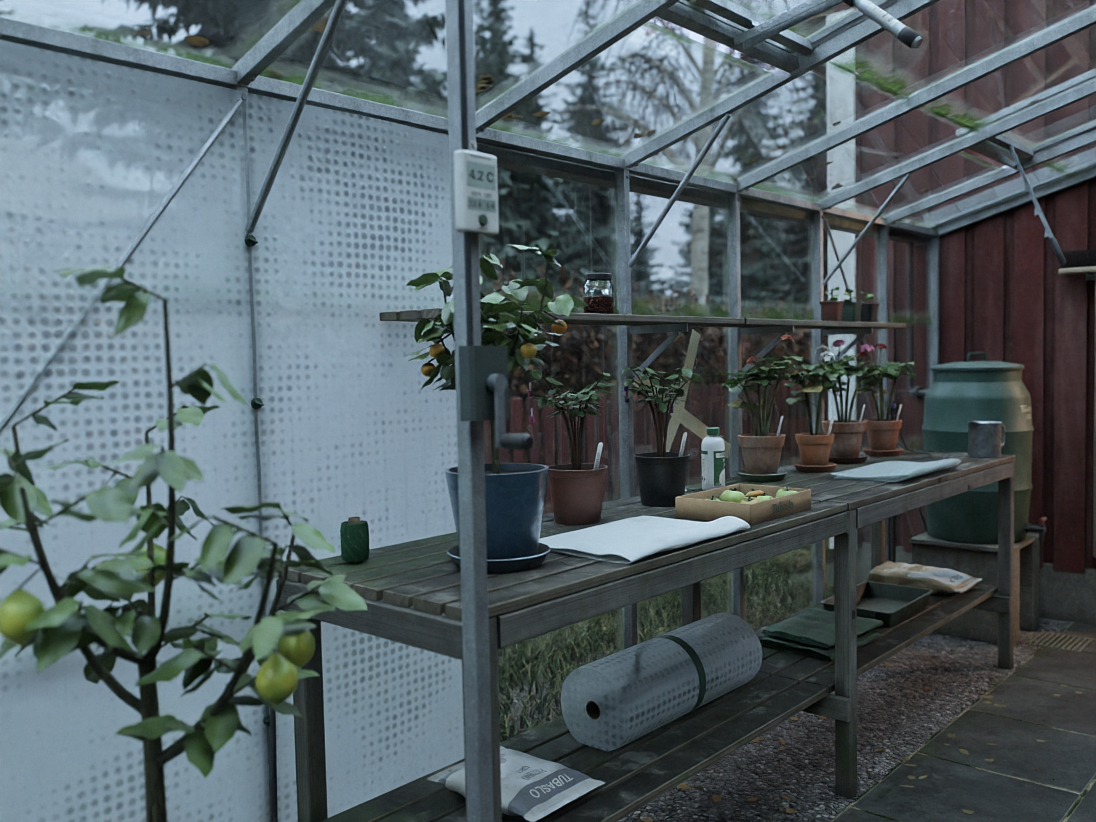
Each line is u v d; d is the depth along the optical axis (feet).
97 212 5.351
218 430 5.924
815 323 10.415
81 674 5.338
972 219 14.403
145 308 3.969
